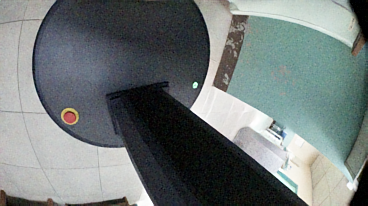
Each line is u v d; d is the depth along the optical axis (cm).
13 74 26.4
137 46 28.1
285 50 45.0
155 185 13.5
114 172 79.6
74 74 23.3
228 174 12.9
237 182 11.7
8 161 31.0
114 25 23.2
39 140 43.3
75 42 20.6
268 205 8.0
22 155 37.9
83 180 68.4
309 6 17.0
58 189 59.4
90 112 29.0
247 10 55.2
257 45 59.4
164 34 29.9
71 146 55.1
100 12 20.3
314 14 17.9
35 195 48.2
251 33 61.5
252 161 14.0
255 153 141.9
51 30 16.4
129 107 26.4
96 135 32.5
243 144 159.5
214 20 65.6
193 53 37.0
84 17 19.1
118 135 36.4
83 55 22.7
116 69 28.1
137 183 100.1
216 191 11.2
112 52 25.8
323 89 27.8
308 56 33.6
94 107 29.1
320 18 16.2
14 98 29.6
